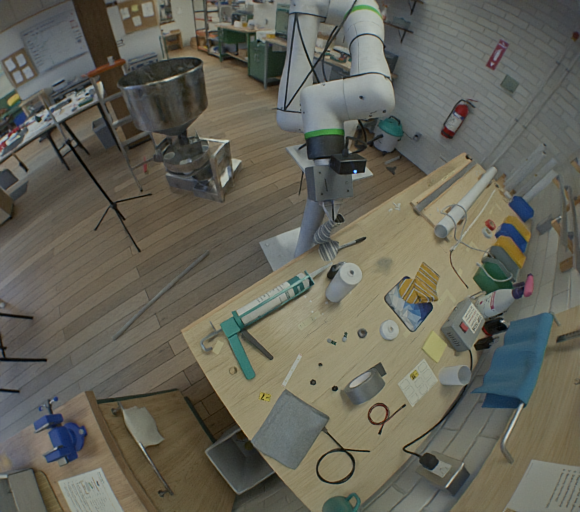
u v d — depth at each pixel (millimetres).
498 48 1021
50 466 292
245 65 3850
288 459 421
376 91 382
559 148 1059
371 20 390
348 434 478
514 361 376
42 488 243
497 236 865
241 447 1081
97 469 336
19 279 1310
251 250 1720
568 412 186
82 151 2194
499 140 1497
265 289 646
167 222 1767
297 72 586
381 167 2405
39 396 940
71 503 256
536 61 833
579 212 563
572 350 269
